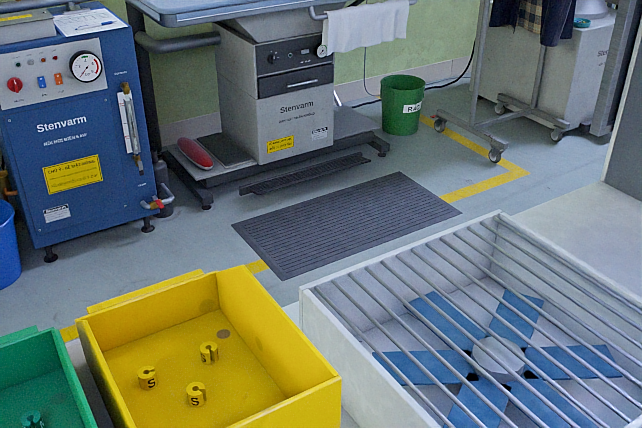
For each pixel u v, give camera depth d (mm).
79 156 2288
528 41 3377
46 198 2292
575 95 3284
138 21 2828
